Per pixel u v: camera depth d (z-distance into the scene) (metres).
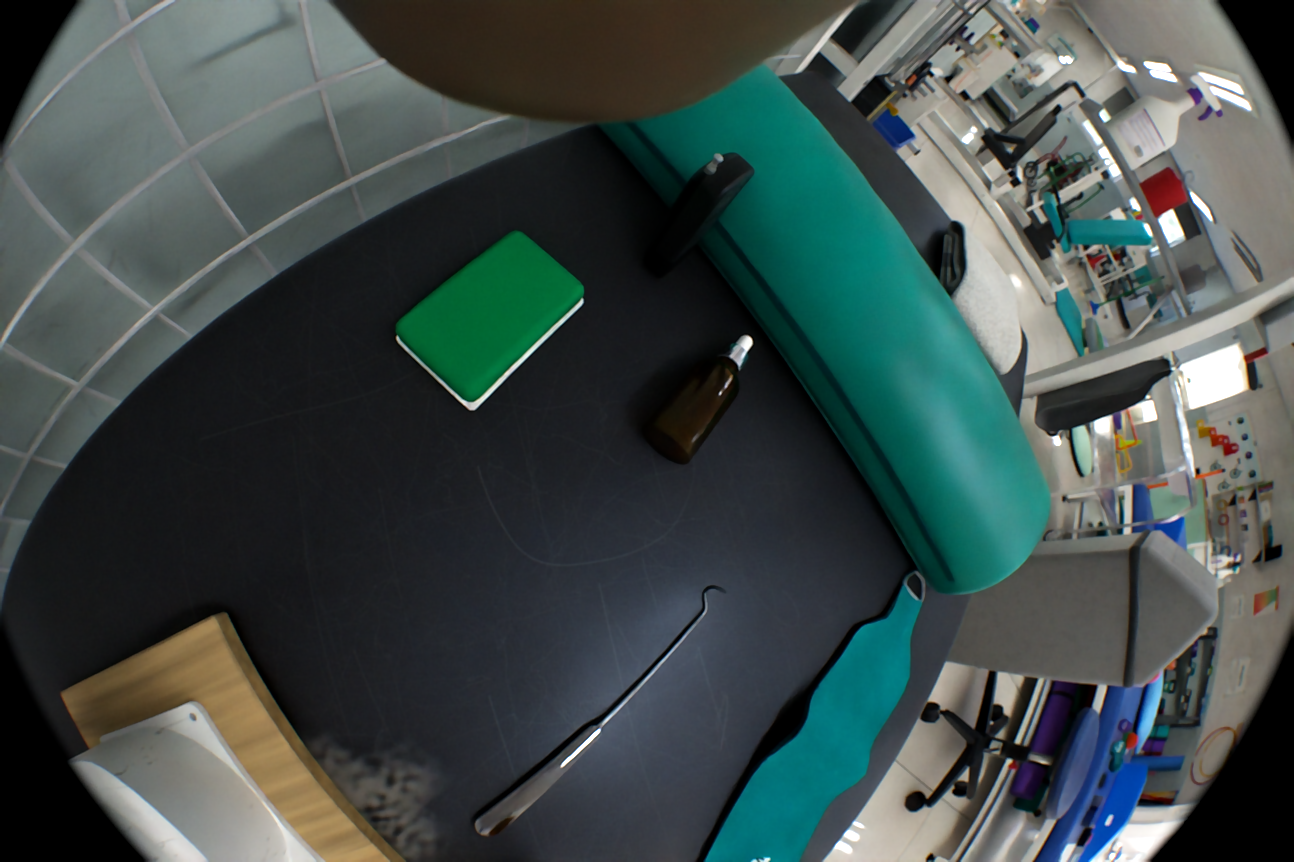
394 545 0.193
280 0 0.144
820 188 0.270
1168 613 0.424
